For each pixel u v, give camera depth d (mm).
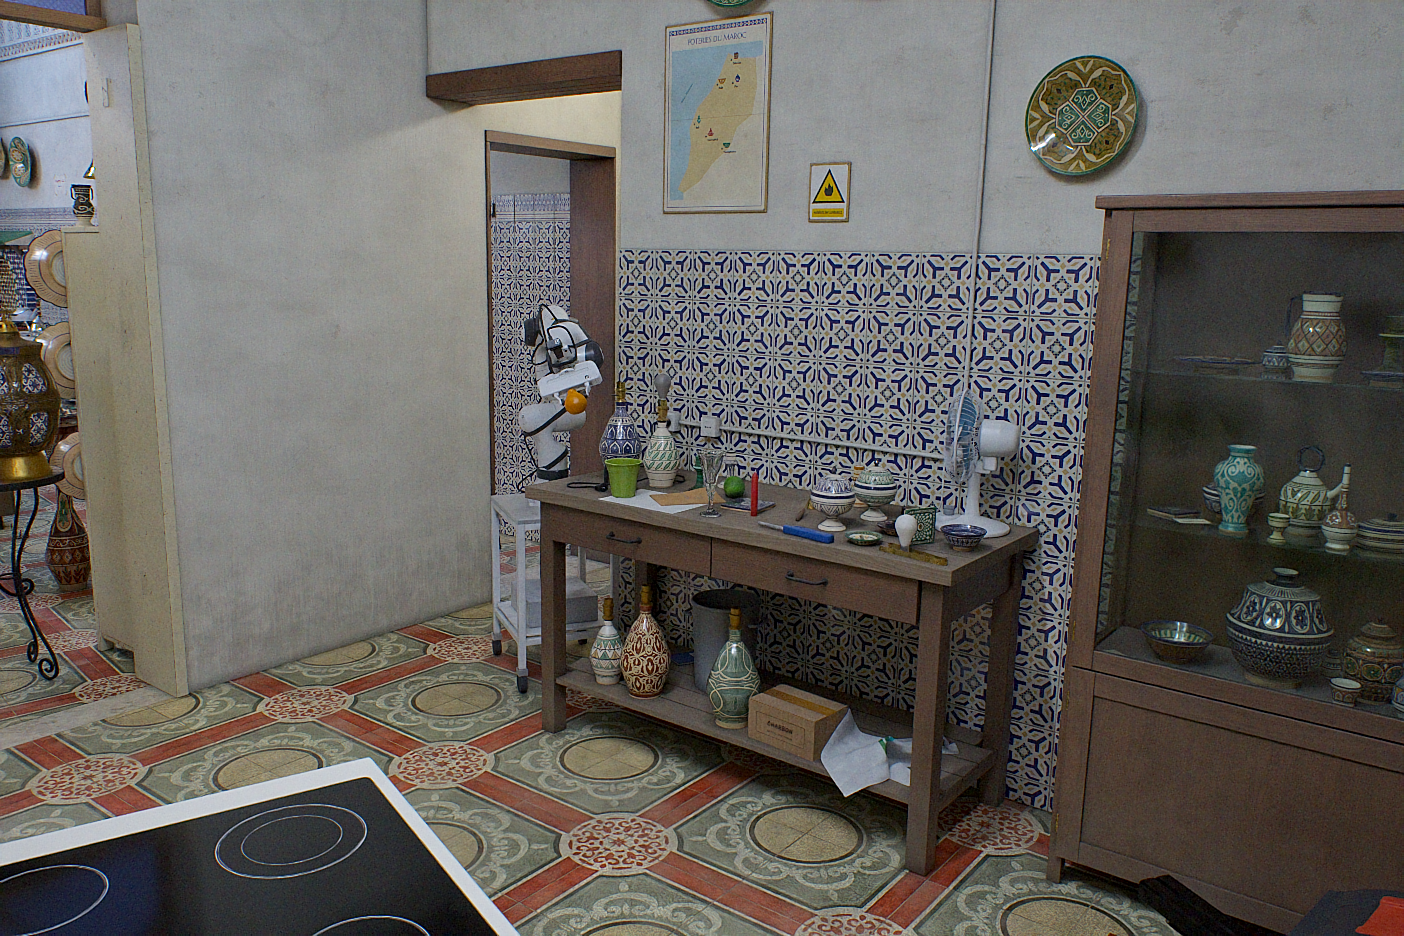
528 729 3746
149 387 3753
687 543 3213
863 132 3316
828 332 3477
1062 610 3135
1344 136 2565
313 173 4119
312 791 1522
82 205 4077
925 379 3296
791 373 3584
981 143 3080
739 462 3764
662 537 3269
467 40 4298
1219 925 2298
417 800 3245
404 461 4629
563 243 5760
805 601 3676
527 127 4925
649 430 3993
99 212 3797
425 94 4469
